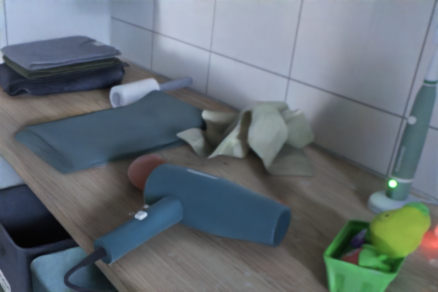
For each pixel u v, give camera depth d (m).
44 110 1.316
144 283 0.726
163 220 0.785
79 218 0.878
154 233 0.784
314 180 0.947
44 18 1.625
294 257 0.759
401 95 0.886
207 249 0.786
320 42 1.007
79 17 1.659
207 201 0.773
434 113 0.843
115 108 1.233
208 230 0.792
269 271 0.735
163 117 1.169
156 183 0.824
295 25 1.051
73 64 1.405
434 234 0.790
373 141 0.951
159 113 1.186
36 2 1.596
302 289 0.700
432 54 0.827
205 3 1.275
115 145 1.064
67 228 0.895
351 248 0.702
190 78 1.355
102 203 0.916
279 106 1.047
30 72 1.375
